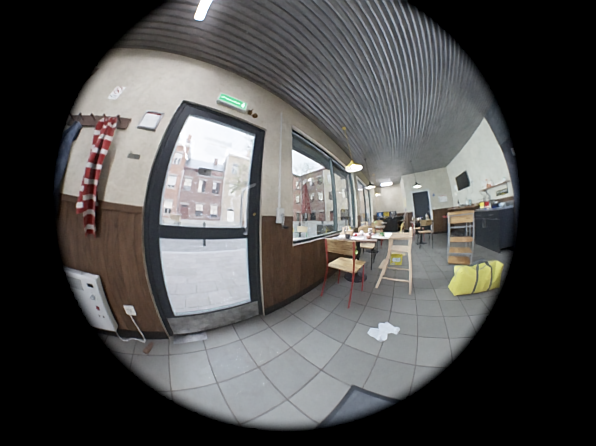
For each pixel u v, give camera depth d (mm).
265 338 562
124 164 325
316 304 1035
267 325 721
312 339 546
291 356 391
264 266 979
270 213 1108
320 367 274
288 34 494
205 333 468
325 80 1076
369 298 936
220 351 346
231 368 231
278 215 1114
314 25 369
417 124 1290
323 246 1643
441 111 688
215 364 224
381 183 5483
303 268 1310
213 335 478
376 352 260
